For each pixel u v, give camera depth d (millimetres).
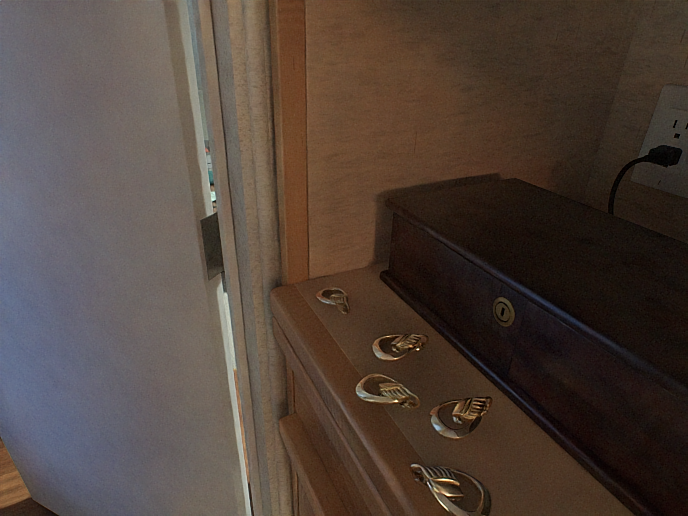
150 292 625
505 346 311
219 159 453
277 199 429
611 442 248
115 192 563
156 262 590
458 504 242
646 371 214
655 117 499
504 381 312
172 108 467
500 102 463
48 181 610
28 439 1105
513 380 310
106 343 738
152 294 625
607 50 501
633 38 509
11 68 542
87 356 786
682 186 488
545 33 450
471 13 401
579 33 471
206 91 427
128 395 786
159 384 725
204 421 717
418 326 385
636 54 509
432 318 378
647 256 315
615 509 242
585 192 600
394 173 441
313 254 440
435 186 474
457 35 405
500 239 335
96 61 481
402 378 328
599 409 251
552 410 283
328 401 329
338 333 374
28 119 571
